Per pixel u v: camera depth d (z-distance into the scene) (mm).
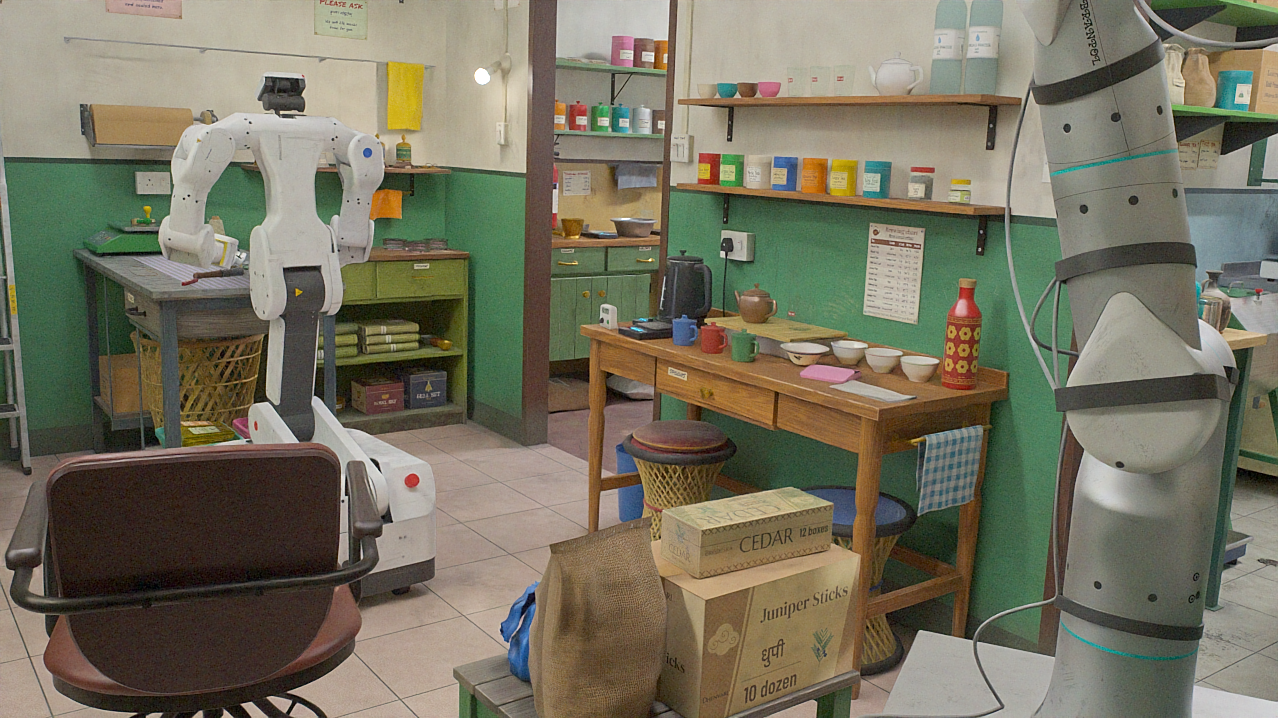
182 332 3426
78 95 4246
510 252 4766
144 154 4420
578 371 5855
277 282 3079
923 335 2988
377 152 3275
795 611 1843
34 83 4153
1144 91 909
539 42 4490
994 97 2618
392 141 5028
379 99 4958
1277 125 4186
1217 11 3717
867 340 3152
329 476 1620
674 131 3788
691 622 1743
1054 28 921
